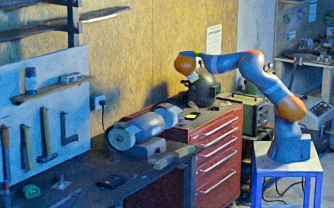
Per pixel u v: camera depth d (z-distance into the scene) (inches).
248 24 215.53
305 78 268.39
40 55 135.54
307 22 258.12
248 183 191.62
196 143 158.80
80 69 135.22
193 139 156.91
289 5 233.19
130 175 134.00
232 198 181.39
